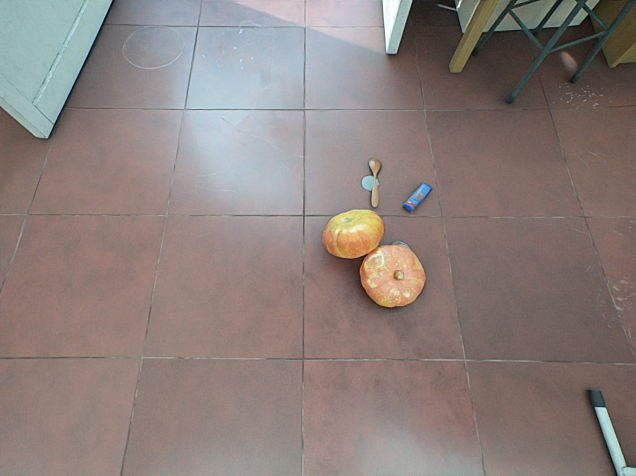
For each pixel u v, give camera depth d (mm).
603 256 1012
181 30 1370
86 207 1077
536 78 1268
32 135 1179
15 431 850
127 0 1431
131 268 1002
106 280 989
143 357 912
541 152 1149
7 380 892
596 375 893
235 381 888
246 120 1203
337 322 943
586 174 1116
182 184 1107
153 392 879
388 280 880
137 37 1355
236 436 841
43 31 1126
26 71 1079
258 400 871
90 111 1219
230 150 1156
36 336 932
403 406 865
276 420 854
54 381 890
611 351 915
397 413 859
